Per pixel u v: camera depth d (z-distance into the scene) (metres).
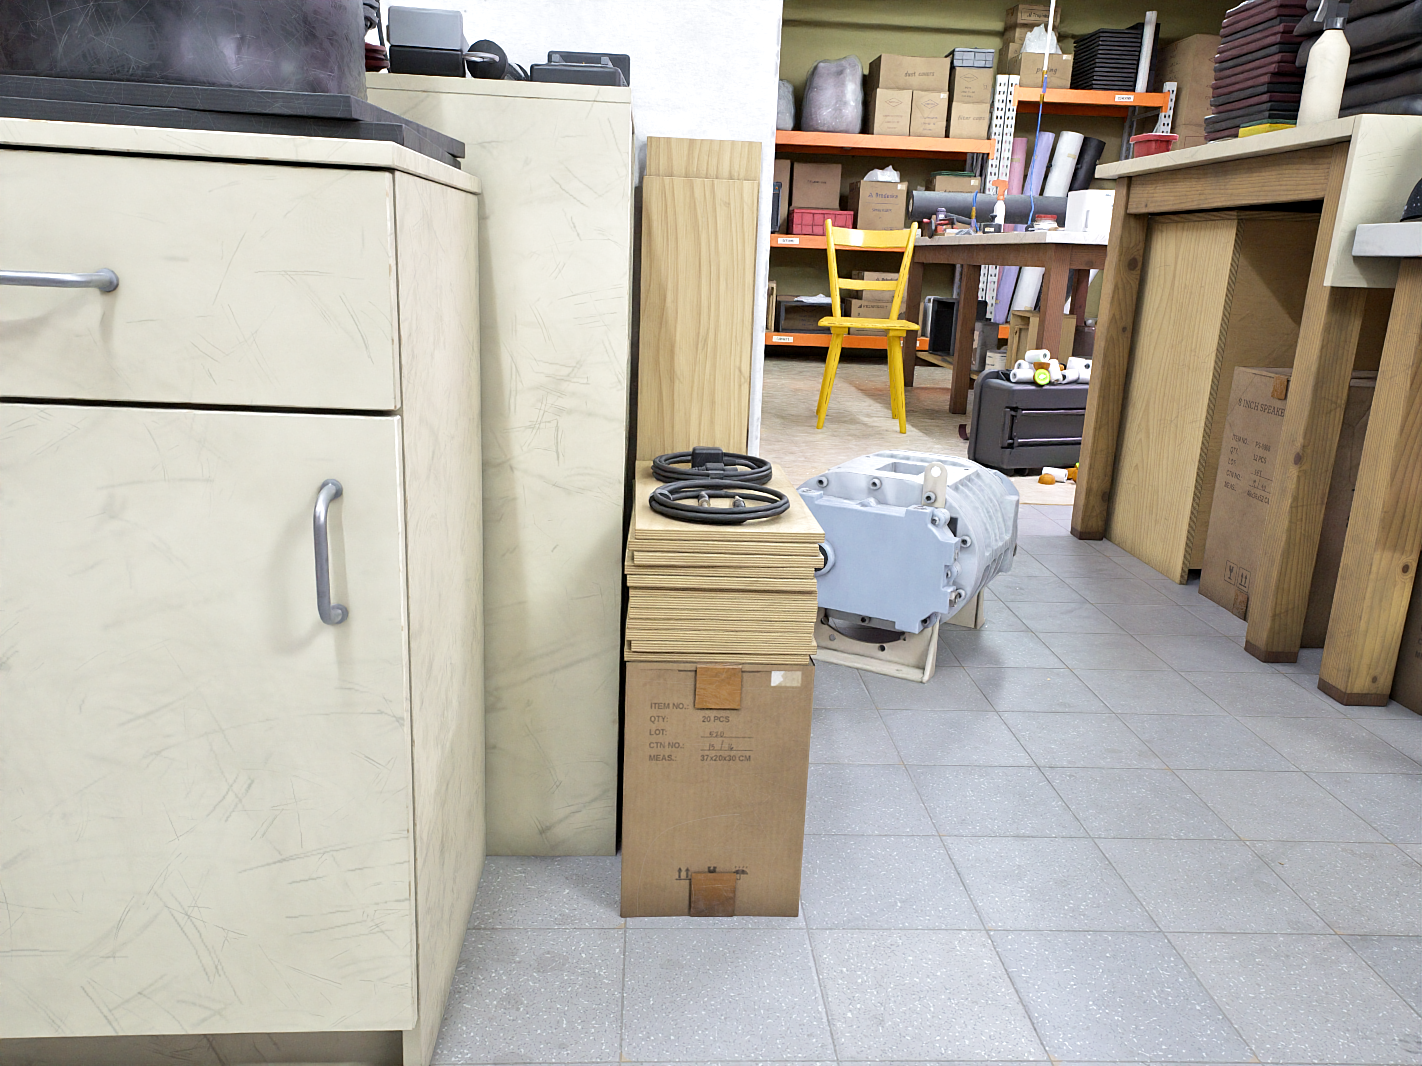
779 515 1.187
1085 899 1.286
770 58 1.415
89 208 0.744
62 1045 0.957
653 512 1.176
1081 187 7.734
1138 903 1.284
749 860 1.204
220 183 0.744
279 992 0.903
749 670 1.147
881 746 1.661
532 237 1.142
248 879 0.876
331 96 0.747
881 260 8.003
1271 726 1.803
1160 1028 1.077
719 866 1.204
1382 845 1.444
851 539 1.892
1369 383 2.122
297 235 0.755
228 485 0.796
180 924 0.882
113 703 0.832
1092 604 2.409
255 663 0.831
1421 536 1.829
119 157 0.737
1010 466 3.781
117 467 0.788
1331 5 1.962
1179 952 1.196
